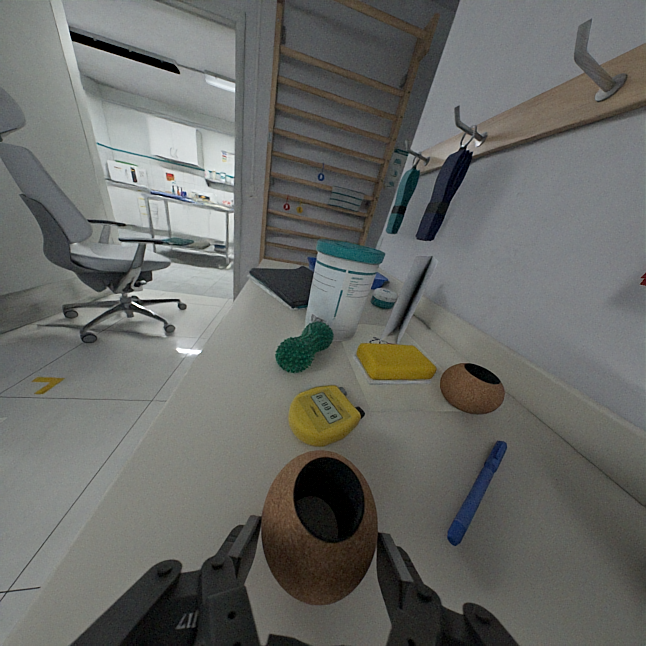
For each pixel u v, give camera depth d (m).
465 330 0.420
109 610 0.065
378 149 1.695
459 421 0.258
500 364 0.347
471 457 0.216
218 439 0.184
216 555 0.091
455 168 0.451
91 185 1.547
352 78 1.403
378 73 1.472
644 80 0.240
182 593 0.078
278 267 0.787
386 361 0.288
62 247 1.098
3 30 1.029
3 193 1.128
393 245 0.799
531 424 0.277
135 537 0.124
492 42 0.473
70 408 0.924
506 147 0.400
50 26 1.186
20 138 1.152
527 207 0.358
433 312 0.514
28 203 1.006
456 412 0.271
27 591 0.515
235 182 1.683
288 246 1.897
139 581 0.076
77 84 1.401
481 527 0.162
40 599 0.101
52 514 0.635
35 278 1.327
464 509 0.164
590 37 0.305
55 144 1.303
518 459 0.224
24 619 0.096
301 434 0.190
